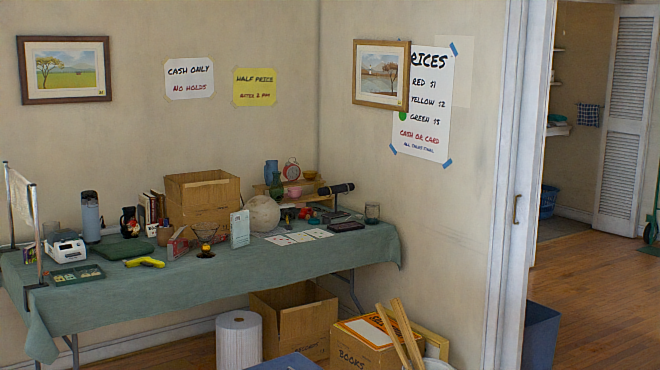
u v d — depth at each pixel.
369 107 3.788
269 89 3.973
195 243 3.243
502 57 2.990
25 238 3.340
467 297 3.336
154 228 3.444
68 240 3.065
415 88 3.464
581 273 5.168
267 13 3.872
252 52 3.864
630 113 5.911
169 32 3.562
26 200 2.752
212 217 3.431
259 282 3.235
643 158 5.884
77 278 2.794
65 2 3.241
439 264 3.471
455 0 3.176
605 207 6.189
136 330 3.777
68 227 3.452
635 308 4.530
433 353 3.376
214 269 3.078
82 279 2.805
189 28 3.621
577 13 6.364
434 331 3.561
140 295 2.893
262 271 3.232
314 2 4.038
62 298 2.706
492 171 3.112
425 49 3.373
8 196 3.127
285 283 3.326
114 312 2.840
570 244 5.867
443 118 3.326
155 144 3.635
